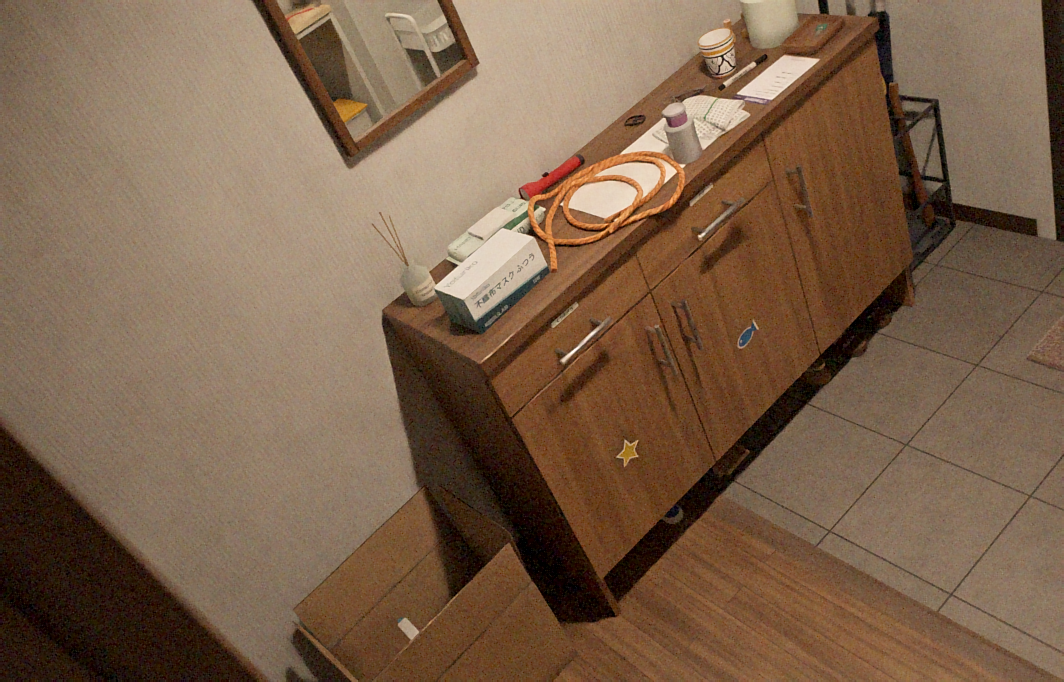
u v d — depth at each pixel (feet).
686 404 7.112
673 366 6.676
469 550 7.664
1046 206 8.503
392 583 7.261
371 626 7.245
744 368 7.402
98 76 5.199
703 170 6.430
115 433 5.833
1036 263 8.544
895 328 8.613
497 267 5.947
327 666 7.354
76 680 1.426
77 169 5.273
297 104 5.906
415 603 7.460
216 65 5.550
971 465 7.281
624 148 7.032
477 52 6.552
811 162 7.148
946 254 9.061
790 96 6.731
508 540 6.680
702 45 7.106
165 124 5.478
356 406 6.813
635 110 7.402
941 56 8.301
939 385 7.955
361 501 7.085
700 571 7.501
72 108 5.169
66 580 1.390
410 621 7.475
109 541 1.412
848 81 7.127
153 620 1.493
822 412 8.217
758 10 7.144
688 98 6.979
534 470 6.468
